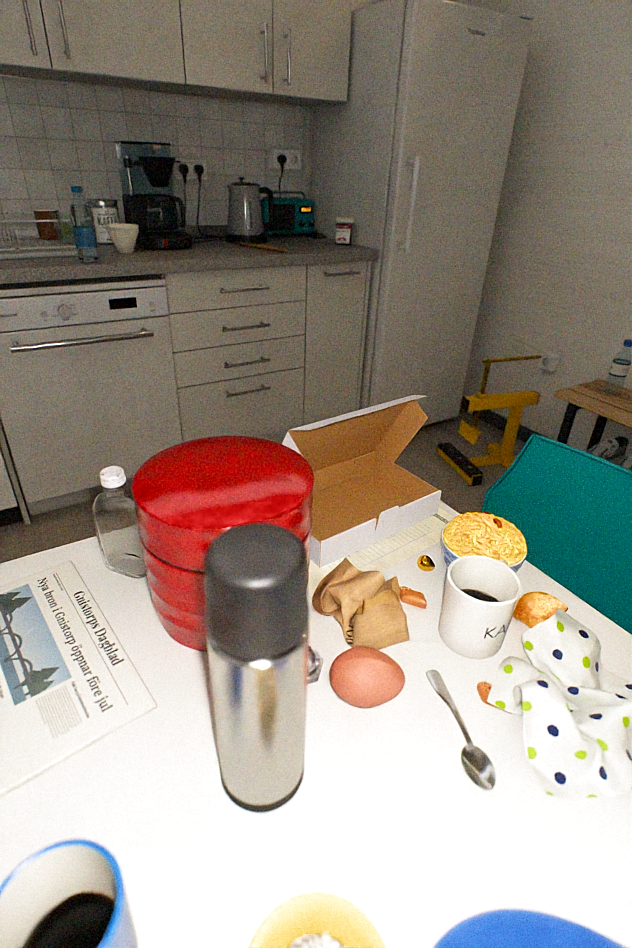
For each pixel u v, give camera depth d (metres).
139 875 0.414
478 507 2.193
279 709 0.388
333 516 0.838
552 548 0.994
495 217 2.373
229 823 0.449
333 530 0.806
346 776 0.487
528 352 2.589
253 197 2.140
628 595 0.892
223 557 0.344
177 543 0.517
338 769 0.492
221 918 0.393
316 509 0.853
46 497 1.935
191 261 1.816
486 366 2.229
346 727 0.529
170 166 1.890
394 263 2.193
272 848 0.434
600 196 2.126
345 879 0.417
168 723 0.526
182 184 2.246
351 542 0.751
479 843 0.443
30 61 1.585
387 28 1.888
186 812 0.455
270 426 2.363
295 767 0.446
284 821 0.452
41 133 1.924
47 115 1.910
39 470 1.877
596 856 0.438
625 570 0.891
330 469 0.893
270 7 1.849
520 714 0.531
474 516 0.706
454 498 2.245
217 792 0.470
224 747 0.425
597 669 0.590
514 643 0.631
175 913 0.395
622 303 2.154
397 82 1.916
